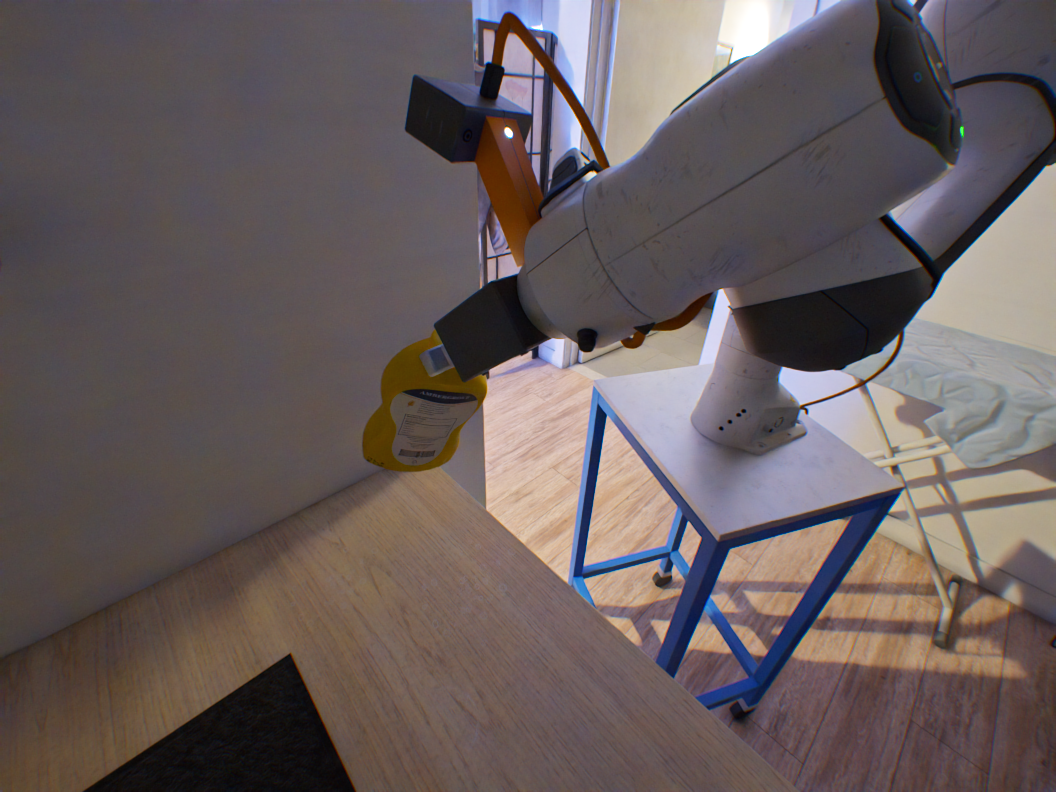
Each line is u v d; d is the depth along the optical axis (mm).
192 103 403
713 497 716
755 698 1155
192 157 419
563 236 226
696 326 3511
